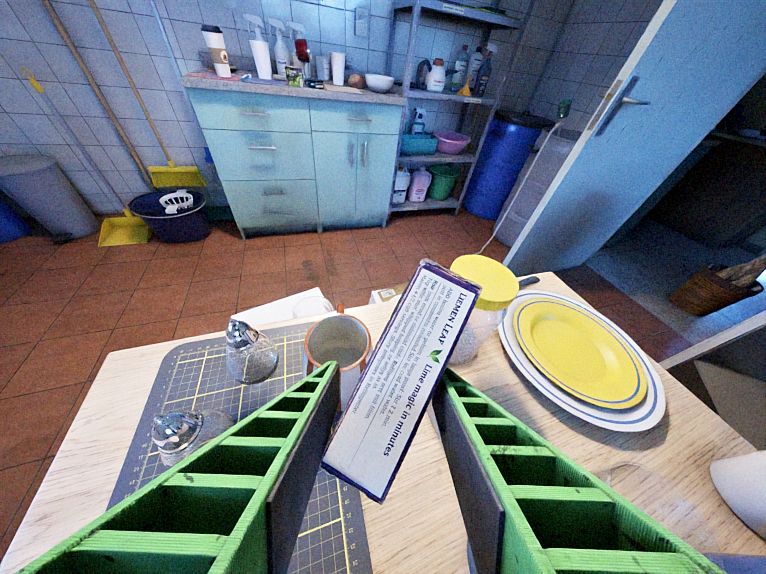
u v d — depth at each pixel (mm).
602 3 1533
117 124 1360
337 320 294
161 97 1371
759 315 801
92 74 1238
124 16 1148
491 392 326
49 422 821
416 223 2067
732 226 2198
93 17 1124
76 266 1316
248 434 67
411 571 206
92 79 1224
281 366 317
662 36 783
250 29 1299
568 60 1757
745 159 2087
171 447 183
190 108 1375
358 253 1679
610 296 1653
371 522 224
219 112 1141
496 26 1562
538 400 326
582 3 1631
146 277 1316
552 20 1708
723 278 1484
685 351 976
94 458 234
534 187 1635
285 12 1296
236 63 1358
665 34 782
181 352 315
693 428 322
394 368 89
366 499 235
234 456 59
